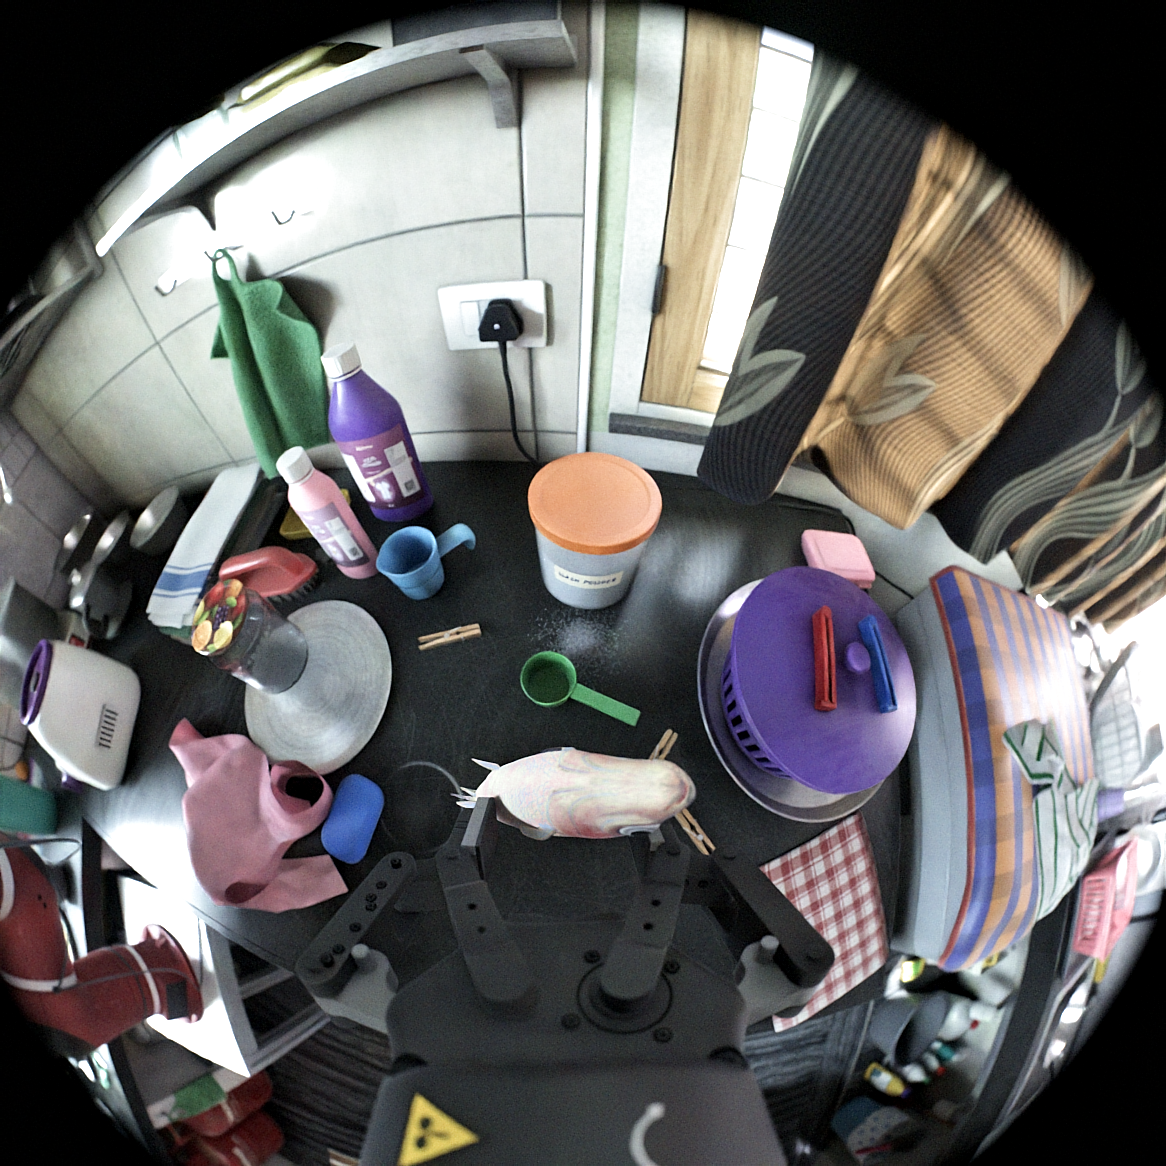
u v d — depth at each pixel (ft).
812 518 1.718
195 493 1.913
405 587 1.393
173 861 1.012
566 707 1.343
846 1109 1.581
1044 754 0.757
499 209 0.697
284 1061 2.149
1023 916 0.575
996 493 0.928
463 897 0.298
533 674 1.372
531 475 1.777
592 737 1.303
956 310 0.444
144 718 1.266
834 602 1.094
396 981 0.248
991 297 0.303
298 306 0.930
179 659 1.400
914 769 1.339
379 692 1.332
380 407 1.132
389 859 0.355
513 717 1.329
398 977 0.955
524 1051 0.166
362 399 1.076
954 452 0.833
